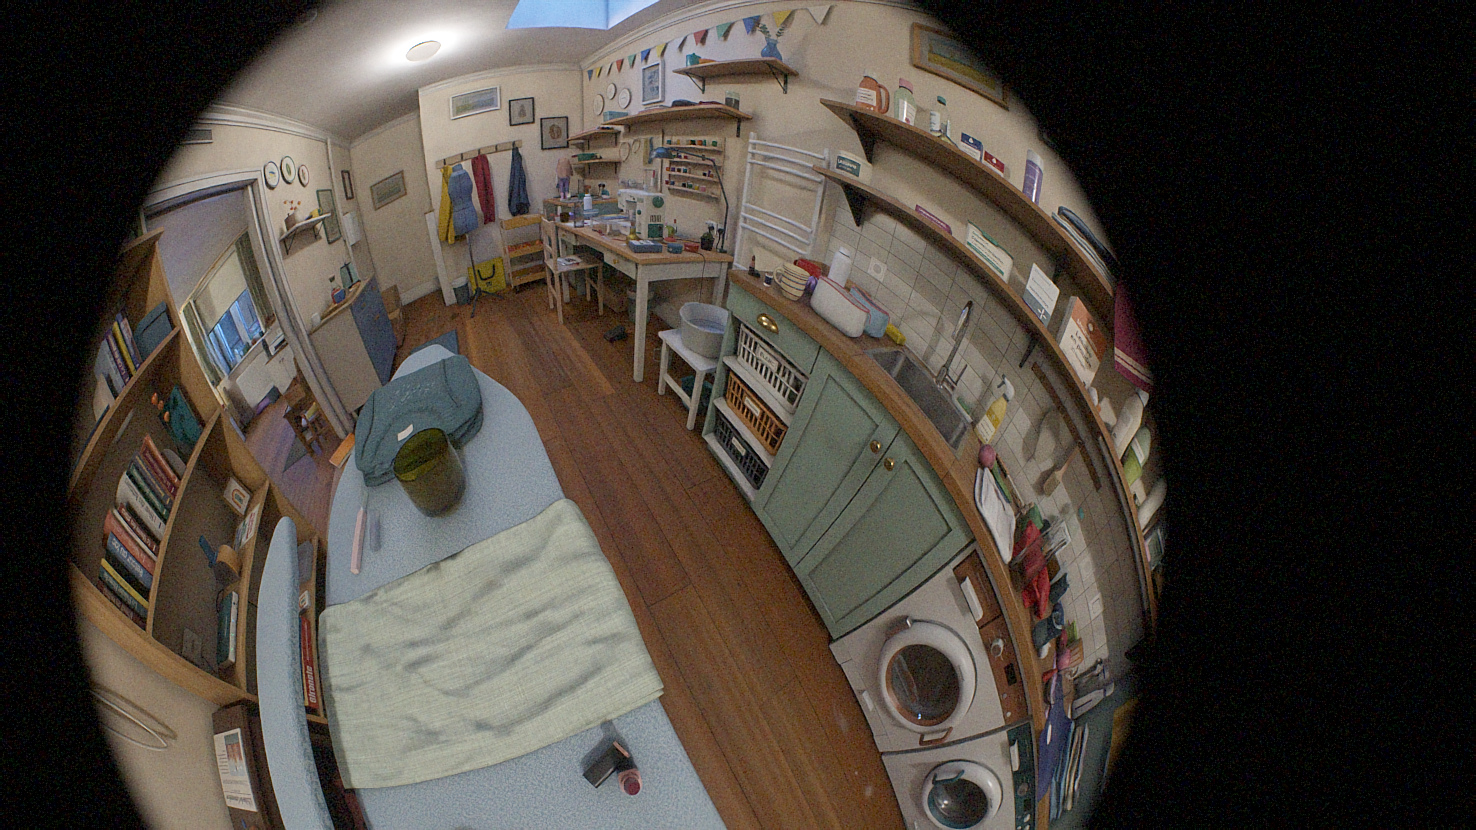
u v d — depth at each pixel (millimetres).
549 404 1838
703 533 1400
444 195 1811
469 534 362
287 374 2317
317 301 1252
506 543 353
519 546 352
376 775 200
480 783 222
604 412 1794
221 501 451
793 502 1091
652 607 1234
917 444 517
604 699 270
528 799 219
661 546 1369
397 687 259
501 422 459
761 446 1222
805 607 1207
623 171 1813
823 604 1052
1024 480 376
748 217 1132
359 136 916
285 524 254
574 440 1682
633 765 230
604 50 798
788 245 1032
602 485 1531
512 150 1749
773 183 927
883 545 729
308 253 978
